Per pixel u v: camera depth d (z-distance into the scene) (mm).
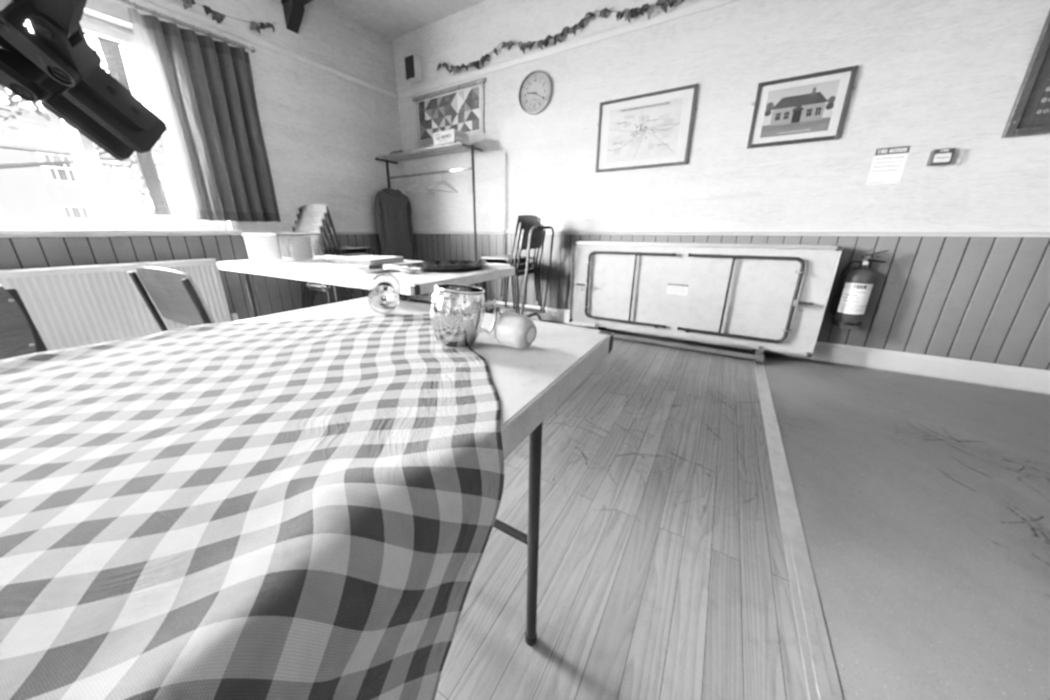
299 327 718
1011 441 1566
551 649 793
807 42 2179
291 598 186
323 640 183
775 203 2460
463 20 3347
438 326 564
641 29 2616
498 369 503
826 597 904
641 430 1657
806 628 831
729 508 1193
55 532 231
